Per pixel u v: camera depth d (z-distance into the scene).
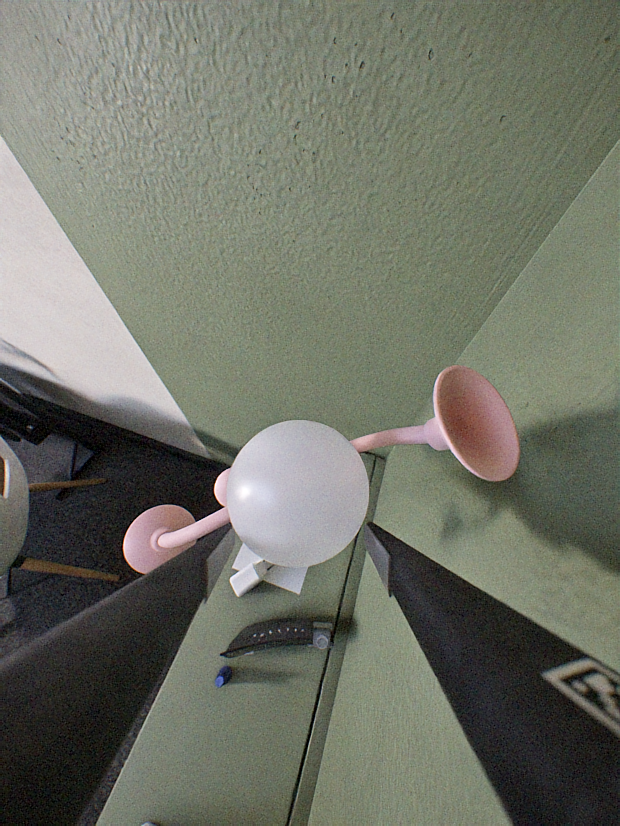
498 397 0.139
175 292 0.507
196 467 1.446
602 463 0.145
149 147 0.329
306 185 0.309
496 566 0.198
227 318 0.519
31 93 0.323
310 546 0.116
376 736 0.294
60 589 1.131
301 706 0.487
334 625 0.551
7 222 0.500
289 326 0.486
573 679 0.051
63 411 1.399
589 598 0.130
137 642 0.063
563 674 0.052
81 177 0.386
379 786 0.257
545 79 0.208
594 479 0.146
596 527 0.137
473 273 0.327
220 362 0.644
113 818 0.410
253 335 0.534
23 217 0.478
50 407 1.406
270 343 0.537
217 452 1.216
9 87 0.325
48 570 0.951
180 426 1.094
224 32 0.239
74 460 1.315
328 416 0.685
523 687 0.051
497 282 0.327
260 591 0.570
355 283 0.383
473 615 0.070
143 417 1.148
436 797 0.184
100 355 0.812
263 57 0.243
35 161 0.389
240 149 0.302
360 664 0.419
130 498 1.337
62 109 0.326
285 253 0.380
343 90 0.244
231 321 0.522
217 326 0.546
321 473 0.117
